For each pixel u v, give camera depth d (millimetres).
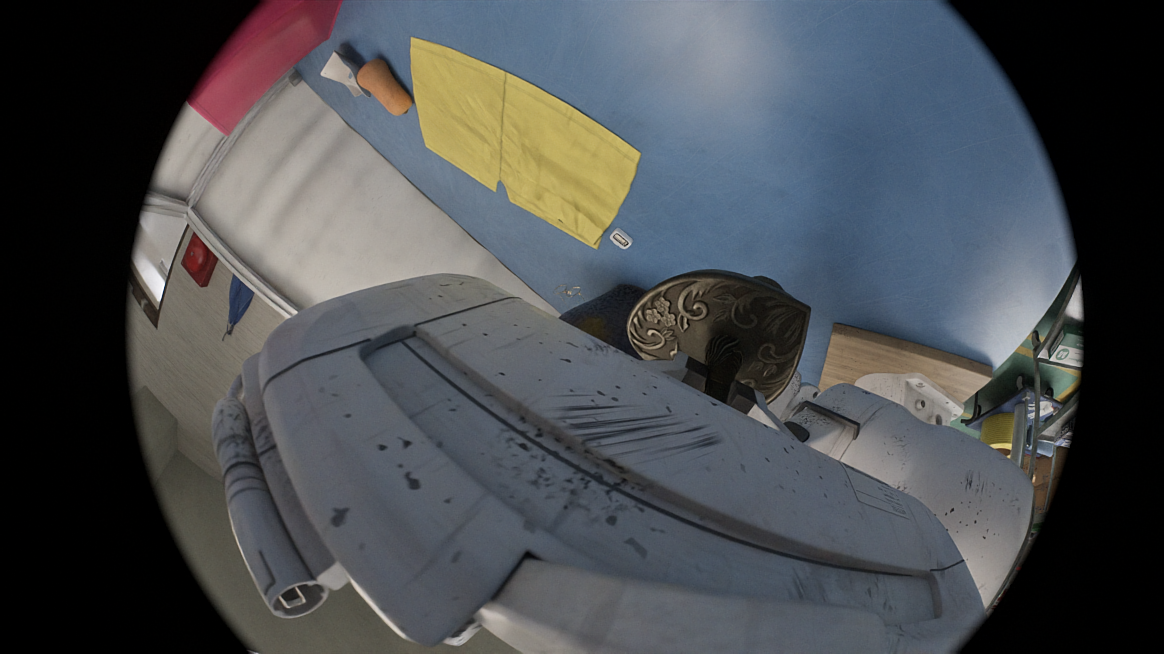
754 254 301
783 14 68
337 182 509
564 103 234
